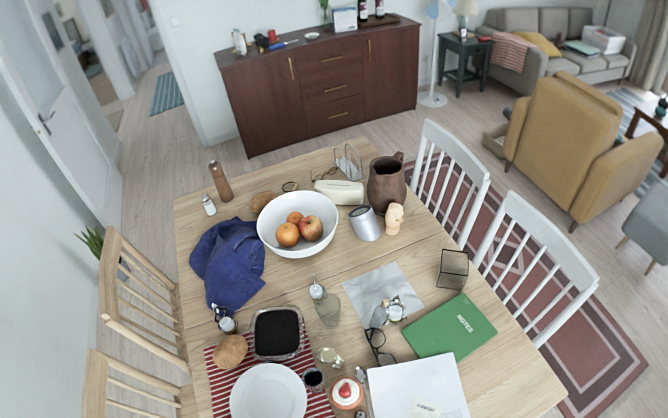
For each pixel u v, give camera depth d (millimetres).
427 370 735
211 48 2336
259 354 798
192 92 2515
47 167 1702
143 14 5448
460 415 661
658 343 1258
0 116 1278
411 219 1077
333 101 2579
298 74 2316
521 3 2959
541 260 1737
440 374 724
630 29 2978
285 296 932
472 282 894
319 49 2237
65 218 1785
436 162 2410
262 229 1039
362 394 689
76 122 2034
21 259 1256
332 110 2633
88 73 5706
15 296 1133
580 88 1483
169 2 1976
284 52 2151
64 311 1481
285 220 1108
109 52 3652
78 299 1659
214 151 2833
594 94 1418
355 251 1015
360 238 1043
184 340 1170
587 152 1483
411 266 956
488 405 665
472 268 925
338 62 2360
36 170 1571
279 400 727
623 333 1348
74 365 1383
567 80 1544
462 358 742
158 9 1967
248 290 944
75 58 2401
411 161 2444
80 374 1400
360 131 2787
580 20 2977
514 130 1963
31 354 1102
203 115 2689
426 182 2274
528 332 1469
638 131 2286
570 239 1809
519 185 2171
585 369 1281
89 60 6419
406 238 1027
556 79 1610
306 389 745
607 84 3211
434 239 1012
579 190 1625
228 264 963
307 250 937
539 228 875
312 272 979
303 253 946
